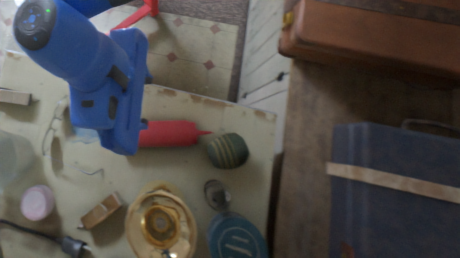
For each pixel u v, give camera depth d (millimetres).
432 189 638
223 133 846
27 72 977
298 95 860
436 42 708
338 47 740
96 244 825
